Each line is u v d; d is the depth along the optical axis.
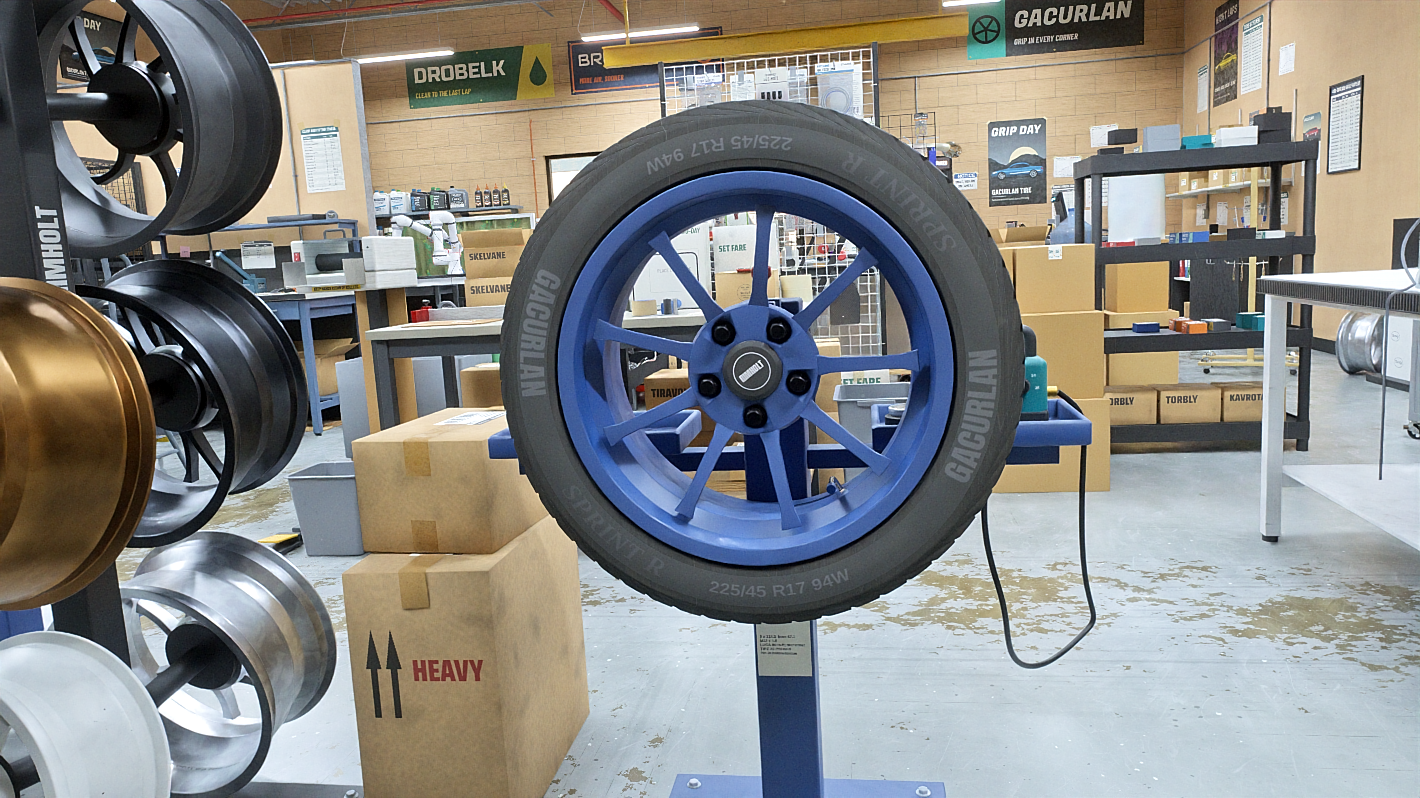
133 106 1.672
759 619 1.188
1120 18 10.152
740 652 2.424
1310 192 4.024
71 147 1.820
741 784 1.805
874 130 1.086
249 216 6.731
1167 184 10.329
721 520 1.215
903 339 6.738
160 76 1.683
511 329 1.177
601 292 1.186
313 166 6.600
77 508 1.299
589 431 1.187
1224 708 2.003
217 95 1.605
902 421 1.172
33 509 1.238
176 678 1.731
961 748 1.906
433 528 1.689
